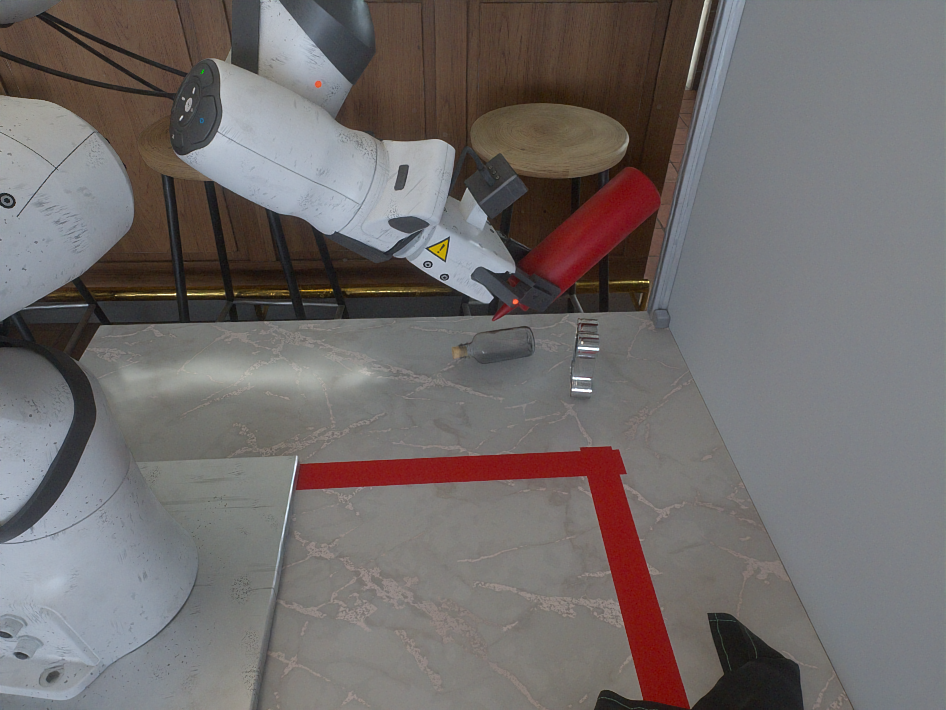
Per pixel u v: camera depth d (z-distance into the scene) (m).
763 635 0.576
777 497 0.633
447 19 1.653
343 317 1.891
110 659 0.531
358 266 2.090
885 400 0.480
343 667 0.549
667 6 1.673
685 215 0.817
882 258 0.479
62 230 0.391
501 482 0.697
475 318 0.915
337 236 0.547
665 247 0.850
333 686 0.538
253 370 0.827
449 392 0.801
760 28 0.642
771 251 0.630
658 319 0.891
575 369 0.773
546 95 1.787
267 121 0.467
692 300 0.820
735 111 0.696
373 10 1.639
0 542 0.444
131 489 0.507
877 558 0.495
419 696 0.533
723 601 0.599
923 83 0.438
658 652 0.562
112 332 0.881
